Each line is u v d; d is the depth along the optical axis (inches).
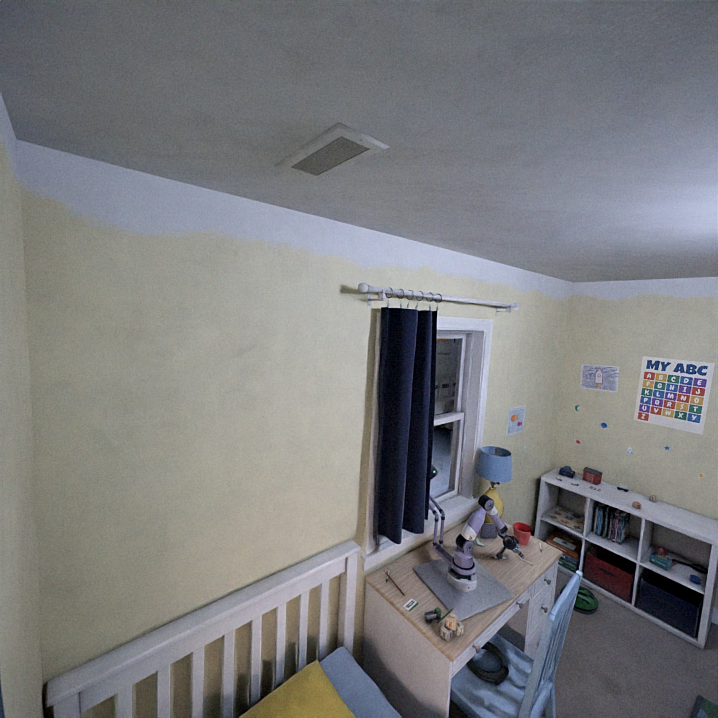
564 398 127.34
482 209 48.92
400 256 69.27
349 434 66.04
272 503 57.23
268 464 56.01
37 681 36.07
